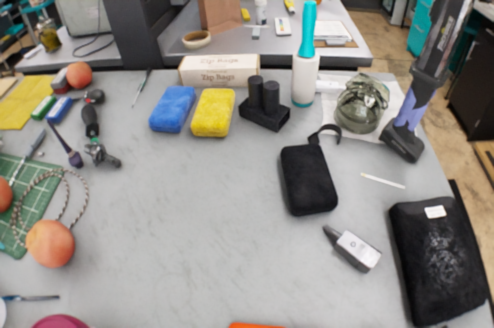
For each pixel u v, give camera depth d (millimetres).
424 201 349
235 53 717
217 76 607
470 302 220
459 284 239
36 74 775
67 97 573
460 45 2063
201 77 608
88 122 489
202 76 606
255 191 410
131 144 484
